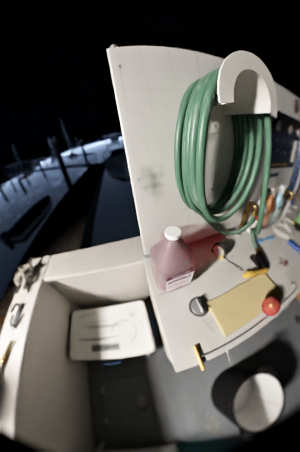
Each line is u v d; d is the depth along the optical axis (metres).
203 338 0.287
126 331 0.680
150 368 0.653
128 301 1.061
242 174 0.365
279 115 0.289
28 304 0.506
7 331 0.359
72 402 0.323
